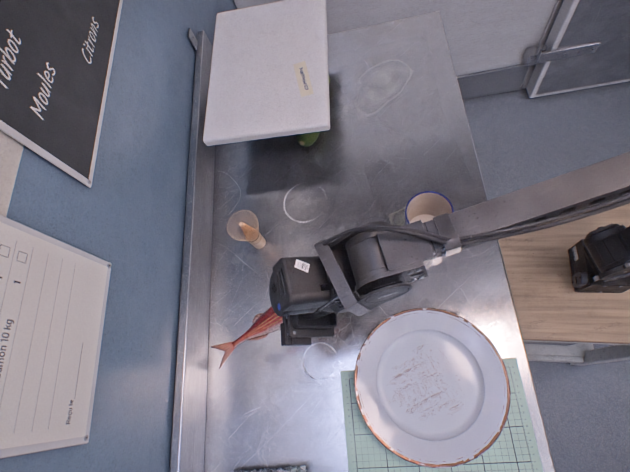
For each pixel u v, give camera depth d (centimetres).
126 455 53.6
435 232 40.4
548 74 162.3
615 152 161.7
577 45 148.7
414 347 68.8
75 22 53.5
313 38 82.7
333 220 81.5
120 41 64.9
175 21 86.5
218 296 80.6
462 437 61.7
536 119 173.9
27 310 40.7
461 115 84.3
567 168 163.3
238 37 87.3
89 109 54.1
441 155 81.9
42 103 46.2
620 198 34.8
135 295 60.2
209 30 106.7
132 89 66.6
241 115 79.2
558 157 165.8
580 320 80.5
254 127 77.4
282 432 69.1
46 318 42.9
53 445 41.7
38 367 41.1
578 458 128.5
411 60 92.0
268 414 70.6
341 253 45.8
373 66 93.6
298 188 85.9
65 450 44.0
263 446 68.9
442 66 89.7
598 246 68.7
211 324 78.8
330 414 68.6
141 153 66.8
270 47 84.2
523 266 86.5
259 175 89.1
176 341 70.0
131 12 69.3
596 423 130.9
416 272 40.7
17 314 39.6
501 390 62.5
